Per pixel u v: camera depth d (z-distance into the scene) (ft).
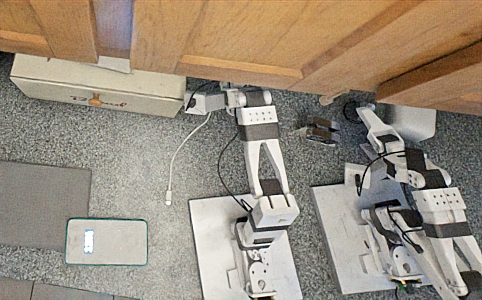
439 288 1.884
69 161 2.741
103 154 2.762
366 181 2.129
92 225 2.516
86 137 2.812
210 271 2.410
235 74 1.575
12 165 2.708
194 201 2.580
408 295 2.403
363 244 2.473
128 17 1.393
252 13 1.134
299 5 1.054
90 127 2.843
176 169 2.719
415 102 1.573
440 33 1.033
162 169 2.719
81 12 1.235
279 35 1.242
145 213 2.599
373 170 2.129
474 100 1.461
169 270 2.460
